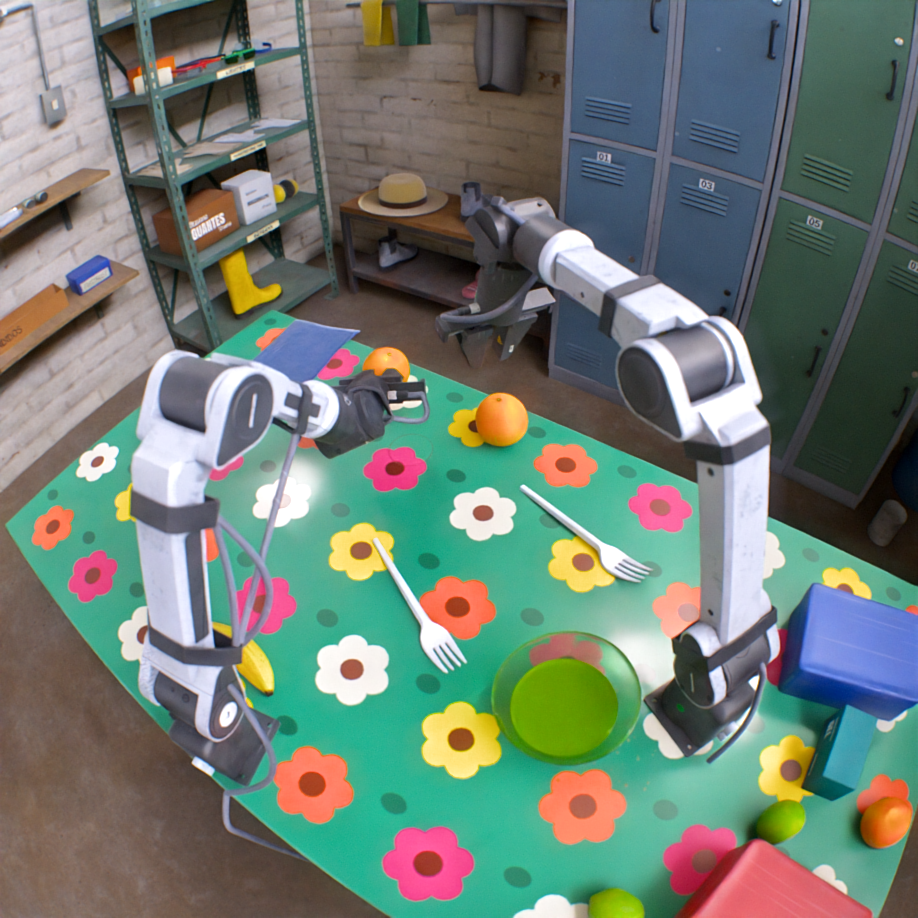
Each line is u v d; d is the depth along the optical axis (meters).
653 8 1.098
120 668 0.632
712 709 0.522
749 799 0.518
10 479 1.842
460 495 0.831
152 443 0.415
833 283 1.337
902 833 0.414
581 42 1.299
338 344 1.078
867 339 1.364
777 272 1.424
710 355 0.425
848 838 0.460
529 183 2.162
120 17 1.356
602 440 1.959
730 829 0.497
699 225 1.479
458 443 0.901
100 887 0.927
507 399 0.858
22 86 1.246
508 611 0.704
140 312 2.155
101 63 1.423
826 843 0.462
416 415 0.945
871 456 1.559
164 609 0.441
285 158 2.444
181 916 0.919
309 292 2.457
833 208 1.213
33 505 0.816
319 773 0.561
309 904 0.987
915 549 1.585
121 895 0.926
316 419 0.575
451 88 2.038
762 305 1.514
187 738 0.498
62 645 1.402
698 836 0.496
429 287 2.400
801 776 0.526
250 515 0.809
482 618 0.698
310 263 2.864
